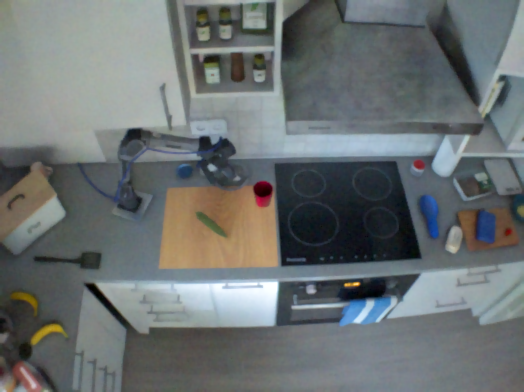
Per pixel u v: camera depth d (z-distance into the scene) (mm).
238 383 2153
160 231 1695
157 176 1864
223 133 1776
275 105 1667
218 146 1609
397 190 1817
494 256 1618
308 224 1713
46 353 1361
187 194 1804
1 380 1183
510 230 1638
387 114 1093
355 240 1668
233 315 2037
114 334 1981
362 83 1094
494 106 1361
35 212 1559
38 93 1533
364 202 1778
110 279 1561
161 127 1740
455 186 1828
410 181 1855
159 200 1786
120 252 1633
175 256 1626
